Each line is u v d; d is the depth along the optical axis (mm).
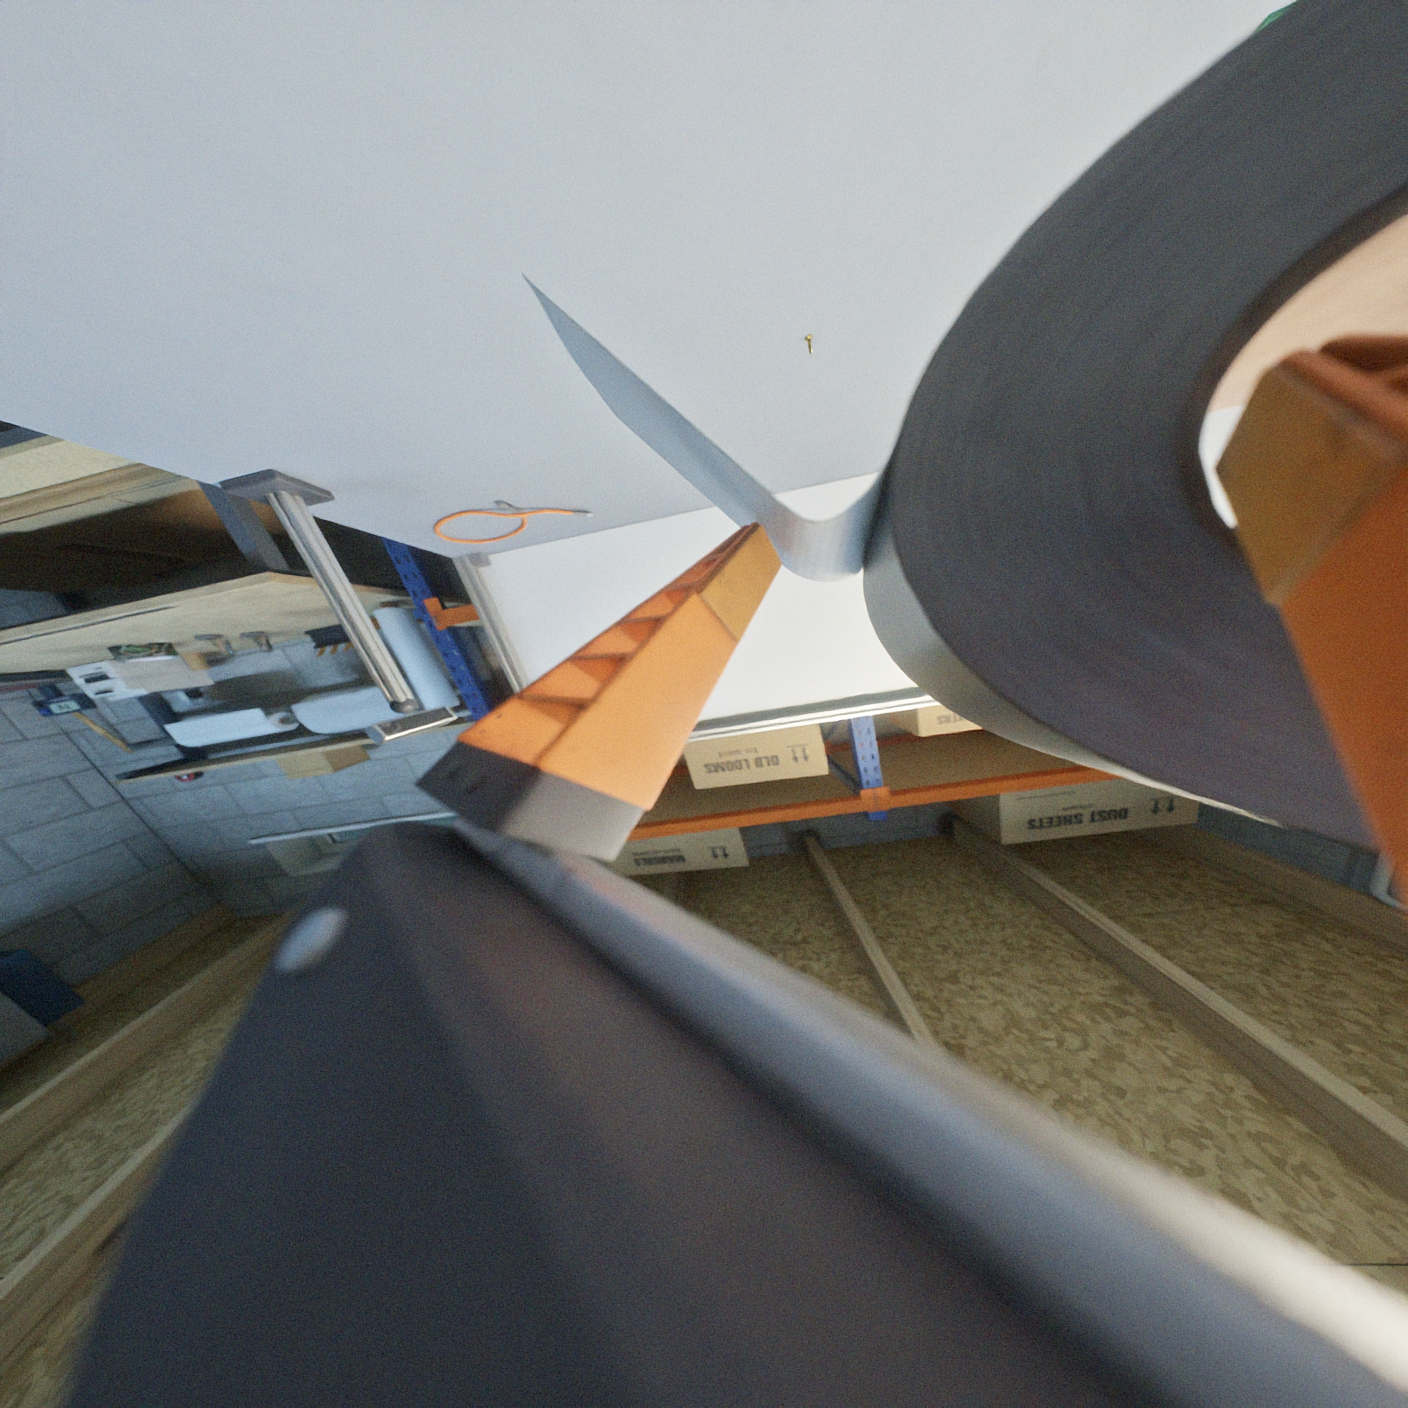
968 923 1130
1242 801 50
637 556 714
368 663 418
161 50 120
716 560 83
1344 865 923
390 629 1013
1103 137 193
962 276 266
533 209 180
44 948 1386
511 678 773
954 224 226
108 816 1610
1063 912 1040
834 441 498
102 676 1129
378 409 292
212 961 1584
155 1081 1095
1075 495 55
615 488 521
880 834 1562
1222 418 609
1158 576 52
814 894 1353
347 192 162
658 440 109
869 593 99
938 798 982
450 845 53
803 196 196
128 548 1102
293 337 222
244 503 708
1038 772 970
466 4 121
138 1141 943
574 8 126
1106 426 53
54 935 1412
